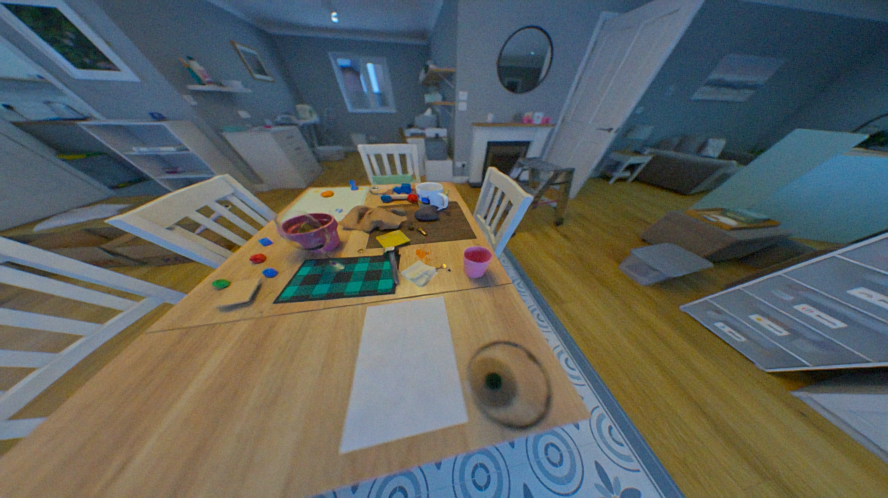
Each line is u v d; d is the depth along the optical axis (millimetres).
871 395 659
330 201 889
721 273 1430
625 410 770
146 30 1568
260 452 253
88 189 2149
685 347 979
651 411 769
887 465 663
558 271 1414
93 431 266
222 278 497
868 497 607
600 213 2205
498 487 608
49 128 2230
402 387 313
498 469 638
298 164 2558
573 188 2467
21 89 2227
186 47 1847
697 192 2671
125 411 283
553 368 341
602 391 819
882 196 1473
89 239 1382
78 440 258
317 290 468
